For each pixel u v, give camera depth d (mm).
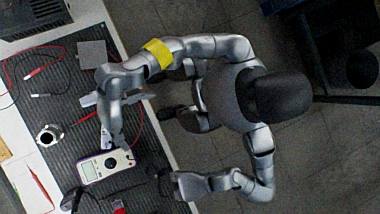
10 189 707
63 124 1011
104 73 633
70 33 1001
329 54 2185
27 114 983
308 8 1801
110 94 652
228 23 1991
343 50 2211
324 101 2042
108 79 634
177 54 744
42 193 1010
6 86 963
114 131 709
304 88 657
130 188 1066
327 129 2222
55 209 1023
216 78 885
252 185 916
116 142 736
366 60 2004
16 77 968
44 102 993
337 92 2221
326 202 2255
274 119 665
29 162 995
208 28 1960
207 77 982
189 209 1134
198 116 1258
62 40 994
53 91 997
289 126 2144
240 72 823
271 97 648
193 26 1935
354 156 2291
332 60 2007
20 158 988
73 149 1023
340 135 2249
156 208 1104
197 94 1181
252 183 918
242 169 2077
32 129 989
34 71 965
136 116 1066
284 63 2107
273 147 882
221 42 795
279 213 2167
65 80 1003
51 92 996
